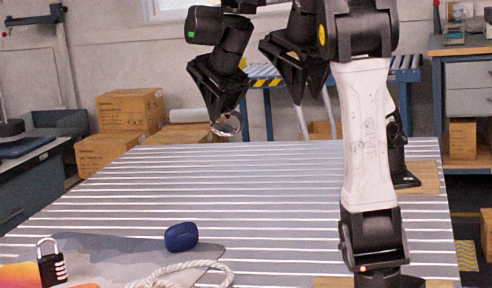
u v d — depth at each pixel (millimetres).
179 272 1058
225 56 1177
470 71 3075
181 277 1039
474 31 3628
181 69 4312
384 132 803
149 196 1470
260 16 4055
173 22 4214
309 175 1504
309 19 1026
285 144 1791
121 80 4467
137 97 3966
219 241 1174
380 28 773
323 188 1407
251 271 1042
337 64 788
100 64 4481
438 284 918
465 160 3289
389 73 3278
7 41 4622
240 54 1188
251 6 1136
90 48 4470
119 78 4467
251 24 1173
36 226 1348
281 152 1715
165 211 1364
